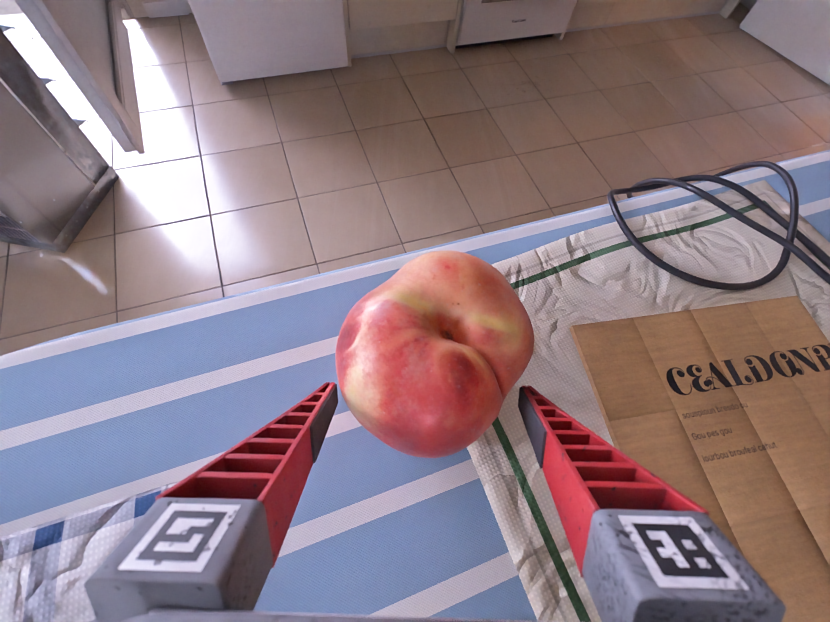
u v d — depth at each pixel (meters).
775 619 0.075
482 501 0.193
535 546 0.186
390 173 1.496
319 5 1.472
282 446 0.125
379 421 0.149
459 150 1.585
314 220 1.364
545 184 1.537
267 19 1.454
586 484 0.105
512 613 0.173
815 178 0.326
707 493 0.199
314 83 1.704
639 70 1.957
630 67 1.962
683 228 0.287
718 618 0.076
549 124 1.706
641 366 0.229
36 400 0.198
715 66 2.030
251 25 1.454
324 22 1.527
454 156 1.567
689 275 0.261
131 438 0.193
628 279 0.262
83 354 0.210
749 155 1.721
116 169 1.397
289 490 0.116
